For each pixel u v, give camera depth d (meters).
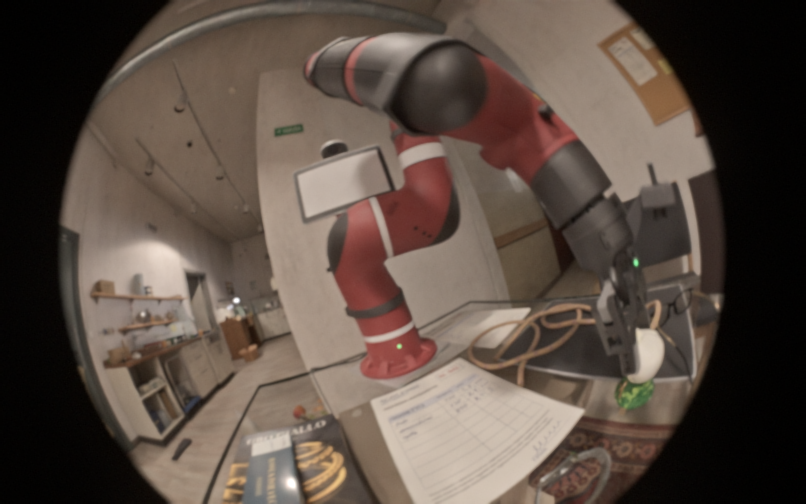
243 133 2.124
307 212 0.490
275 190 1.300
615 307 0.084
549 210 0.158
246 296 5.633
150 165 1.040
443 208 0.387
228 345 3.476
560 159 0.125
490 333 0.461
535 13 0.474
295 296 1.234
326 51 0.184
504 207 2.157
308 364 1.169
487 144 0.164
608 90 0.441
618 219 0.096
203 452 0.555
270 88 1.396
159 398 0.684
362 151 0.512
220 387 1.898
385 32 1.403
